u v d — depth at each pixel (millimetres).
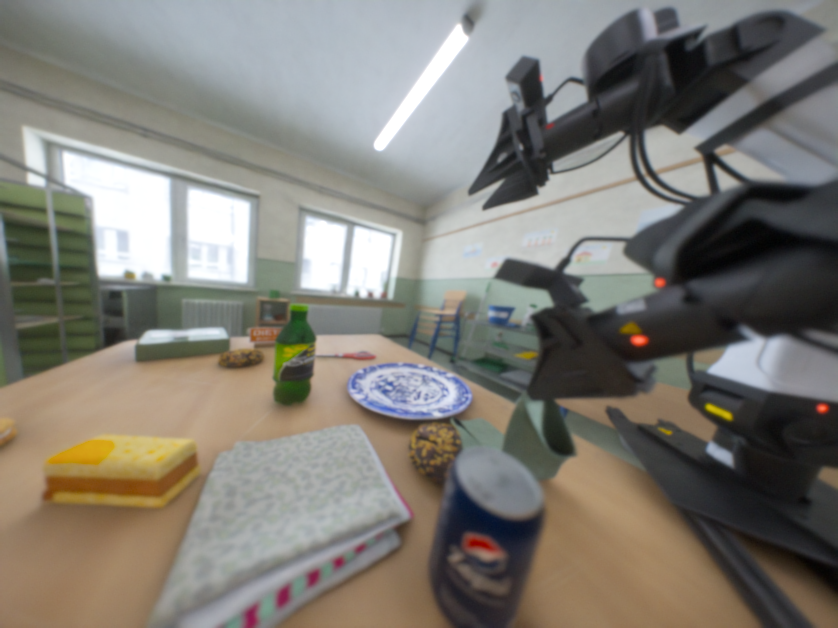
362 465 230
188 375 429
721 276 120
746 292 109
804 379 206
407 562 160
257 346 644
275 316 2595
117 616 123
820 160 200
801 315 100
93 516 172
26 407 292
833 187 82
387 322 3622
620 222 1509
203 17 1262
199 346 540
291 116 1944
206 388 385
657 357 143
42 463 213
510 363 2150
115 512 176
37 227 1062
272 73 1562
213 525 158
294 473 213
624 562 173
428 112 1773
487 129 1893
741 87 197
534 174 291
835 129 186
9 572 137
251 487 194
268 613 123
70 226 1140
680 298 130
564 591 152
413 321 3693
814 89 183
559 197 1849
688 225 139
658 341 134
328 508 181
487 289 2392
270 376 458
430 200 3378
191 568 132
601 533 194
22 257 1086
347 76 1535
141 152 1907
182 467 198
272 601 127
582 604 146
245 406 340
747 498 223
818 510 207
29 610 122
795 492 214
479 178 309
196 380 411
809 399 201
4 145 1577
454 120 1830
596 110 238
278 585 131
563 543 183
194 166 2091
